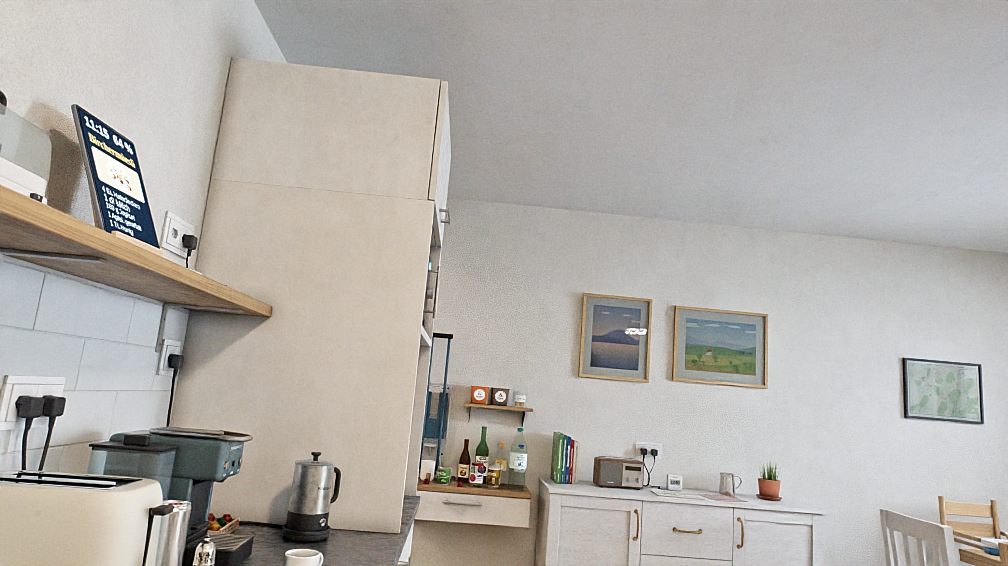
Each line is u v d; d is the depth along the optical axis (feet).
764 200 10.870
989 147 8.157
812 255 12.478
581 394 11.733
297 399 5.384
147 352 4.798
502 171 10.541
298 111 5.827
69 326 3.830
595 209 12.182
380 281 5.602
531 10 6.088
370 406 5.411
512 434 11.532
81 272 3.659
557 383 11.741
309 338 5.479
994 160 8.528
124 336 4.456
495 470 10.649
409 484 7.144
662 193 10.953
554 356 11.824
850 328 12.268
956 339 12.360
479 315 11.871
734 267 12.338
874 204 10.609
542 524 10.612
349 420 5.381
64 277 3.752
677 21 6.066
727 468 11.662
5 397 3.311
